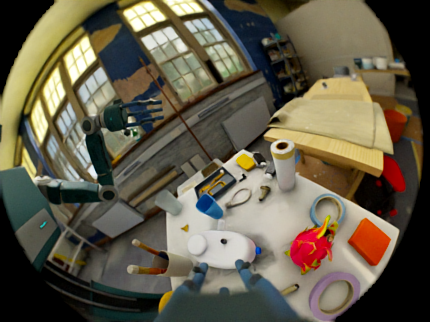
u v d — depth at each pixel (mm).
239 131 1584
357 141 145
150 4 592
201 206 327
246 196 342
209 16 1065
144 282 449
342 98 311
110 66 772
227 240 171
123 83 936
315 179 689
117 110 234
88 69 680
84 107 886
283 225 191
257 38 1318
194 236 202
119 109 243
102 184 275
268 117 1732
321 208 151
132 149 1177
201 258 153
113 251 977
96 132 234
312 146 303
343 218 81
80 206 914
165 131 1320
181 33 1055
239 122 1549
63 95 565
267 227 213
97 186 278
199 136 1503
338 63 753
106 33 502
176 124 1347
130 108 1072
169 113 1276
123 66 855
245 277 52
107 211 1148
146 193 1410
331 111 327
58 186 116
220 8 896
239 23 1113
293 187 253
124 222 1290
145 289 359
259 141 1787
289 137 429
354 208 75
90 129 205
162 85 1139
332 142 241
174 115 1266
